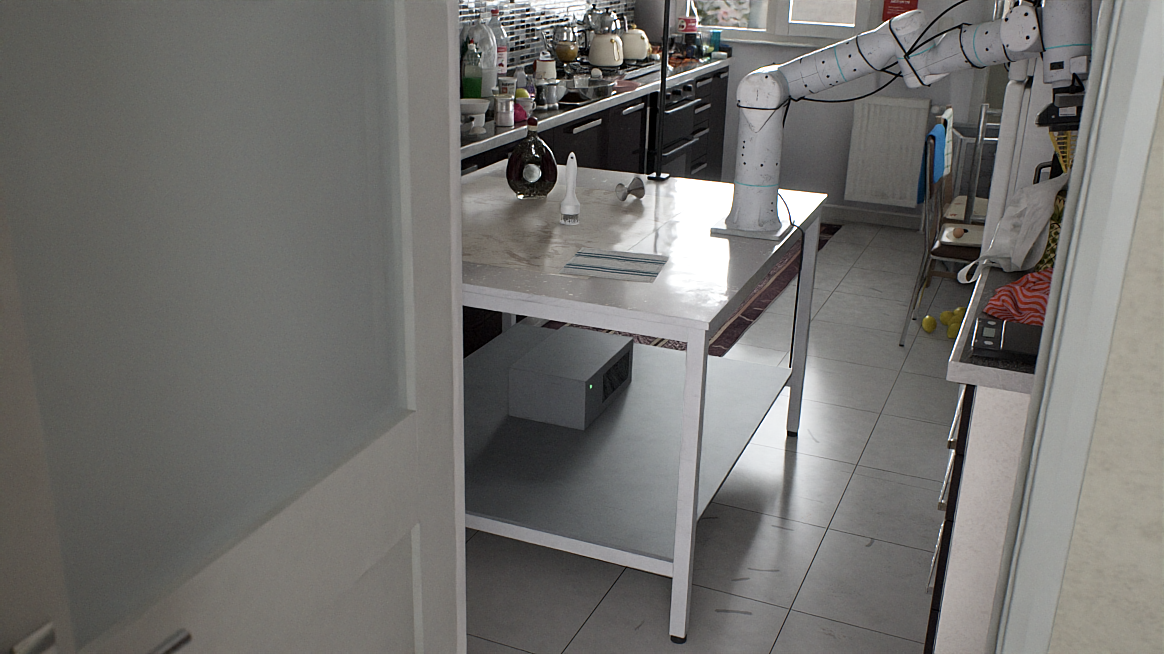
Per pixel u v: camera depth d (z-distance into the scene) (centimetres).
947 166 498.8
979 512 211.0
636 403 347.4
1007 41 251.2
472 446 316.3
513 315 410.8
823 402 409.7
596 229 308.2
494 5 516.6
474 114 406.5
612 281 264.6
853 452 371.4
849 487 348.1
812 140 658.5
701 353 243.7
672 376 368.8
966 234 463.8
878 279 554.4
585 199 340.8
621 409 342.9
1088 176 116.8
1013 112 301.8
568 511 283.1
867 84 636.0
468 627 274.6
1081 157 120.5
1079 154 120.5
